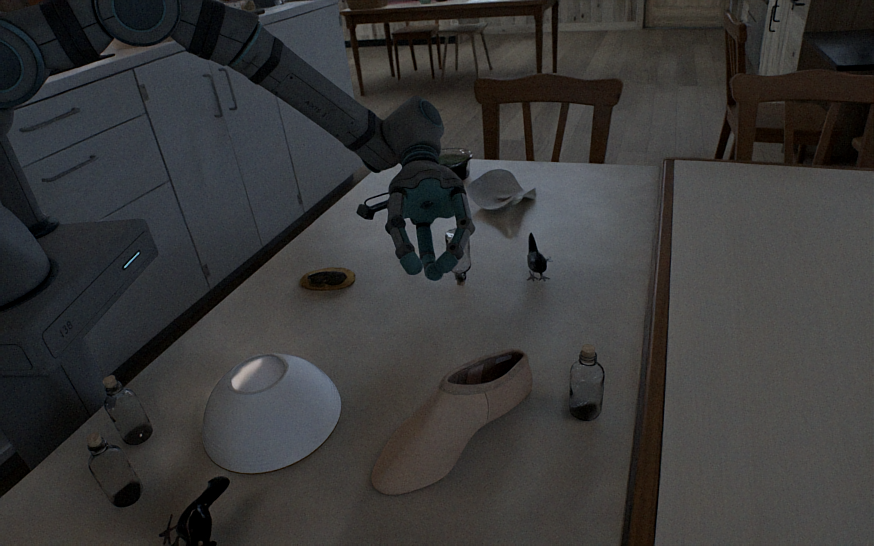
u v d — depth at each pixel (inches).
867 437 23.33
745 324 30.67
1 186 35.07
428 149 34.27
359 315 36.04
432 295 37.15
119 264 34.72
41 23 25.97
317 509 24.02
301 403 26.63
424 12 182.63
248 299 39.05
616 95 60.52
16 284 29.38
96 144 68.87
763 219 40.35
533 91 64.52
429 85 209.43
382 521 23.22
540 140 146.03
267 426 25.72
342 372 31.47
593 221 43.75
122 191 73.31
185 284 85.46
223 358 33.66
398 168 57.91
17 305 29.26
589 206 46.03
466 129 160.18
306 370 28.15
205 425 27.05
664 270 36.06
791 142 58.98
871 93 54.53
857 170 45.87
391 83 218.36
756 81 57.38
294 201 109.16
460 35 276.46
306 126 110.29
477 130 158.39
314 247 44.72
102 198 70.60
